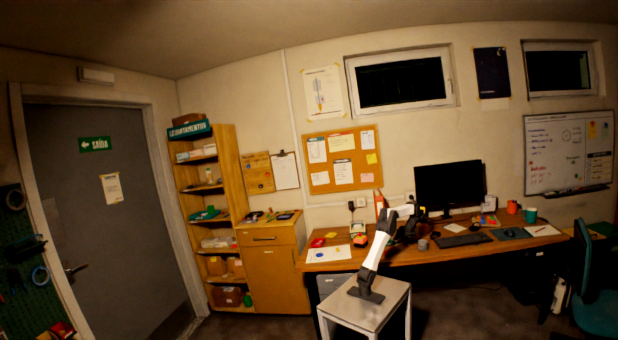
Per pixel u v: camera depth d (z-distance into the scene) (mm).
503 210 1811
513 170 1822
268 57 1966
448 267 2078
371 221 2107
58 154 1135
